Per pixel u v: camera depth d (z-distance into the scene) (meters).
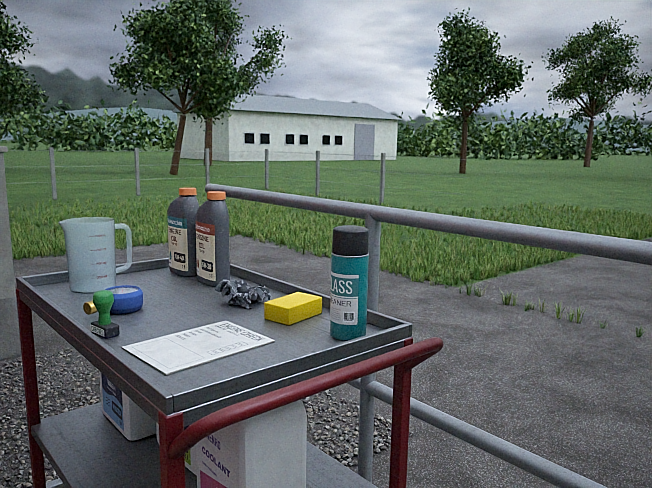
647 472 3.072
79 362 4.417
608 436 3.448
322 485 1.127
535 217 14.008
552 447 3.310
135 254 8.651
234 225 11.384
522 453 1.223
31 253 8.258
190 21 26.109
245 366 0.864
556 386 4.154
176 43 27.169
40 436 1.293
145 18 26.231
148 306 1.166
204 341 0.959
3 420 3.474
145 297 1.232
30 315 1.302
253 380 0.788
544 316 5.860
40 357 4.525
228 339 0.971
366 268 0.975
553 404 3.863
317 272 7.667
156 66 26.760
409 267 8.006
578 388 4.126
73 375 4.164
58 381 4.071
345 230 0.951
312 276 7.433
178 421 0.715
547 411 3.759
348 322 0.974
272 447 0.937
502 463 3.134
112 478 1.138
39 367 4.311
